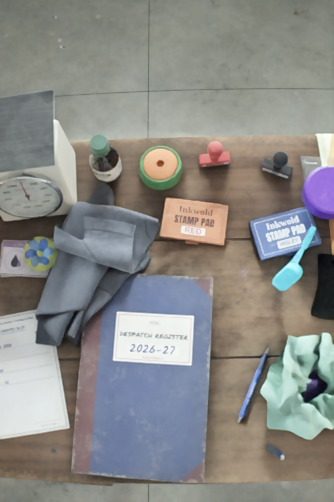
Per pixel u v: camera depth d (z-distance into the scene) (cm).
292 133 179.0
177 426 79.5
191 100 184.7
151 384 81.6
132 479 79.5
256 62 188.2
